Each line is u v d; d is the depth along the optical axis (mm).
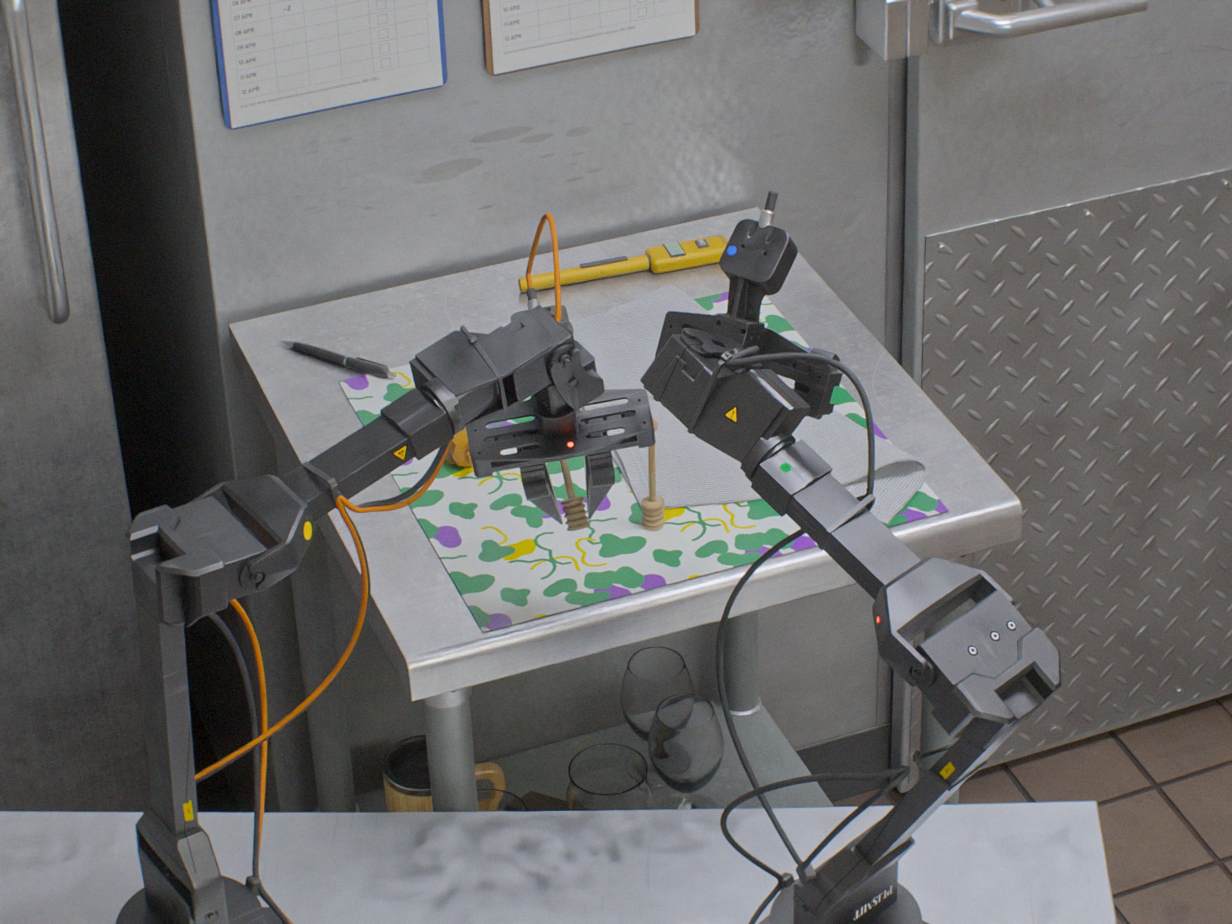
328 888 2443
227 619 3269
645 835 2490
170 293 3123
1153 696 3605
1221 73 3137
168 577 2089
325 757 3116
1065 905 2396
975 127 3049
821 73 2994
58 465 2913
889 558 2051
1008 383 3246
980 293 3164
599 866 2458
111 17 3102
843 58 2995
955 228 3108
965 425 3254
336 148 2825
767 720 3301
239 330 2857
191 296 2988
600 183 2962
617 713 3341
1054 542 3400
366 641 3151
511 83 2862
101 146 3395
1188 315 3297
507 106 2874
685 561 2505
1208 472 3439
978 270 3146
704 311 2826
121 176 3289
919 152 3039
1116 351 3283
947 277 3135
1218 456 3432
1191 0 3070
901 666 2008
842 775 2093
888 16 2894
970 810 2504
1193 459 3418
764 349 2216
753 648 3266
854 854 2187
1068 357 3260
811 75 2991
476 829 2503
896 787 3532
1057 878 2425
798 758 3242
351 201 2862
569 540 2536
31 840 2501
